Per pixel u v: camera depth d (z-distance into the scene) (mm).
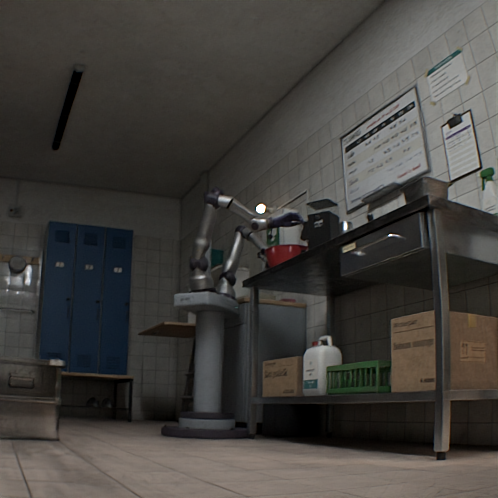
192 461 1756
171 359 6277
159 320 6301
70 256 5612
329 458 1857
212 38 3449
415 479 1218
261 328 3576
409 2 2587
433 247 1734
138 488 1148
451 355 1741
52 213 6124
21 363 2302
